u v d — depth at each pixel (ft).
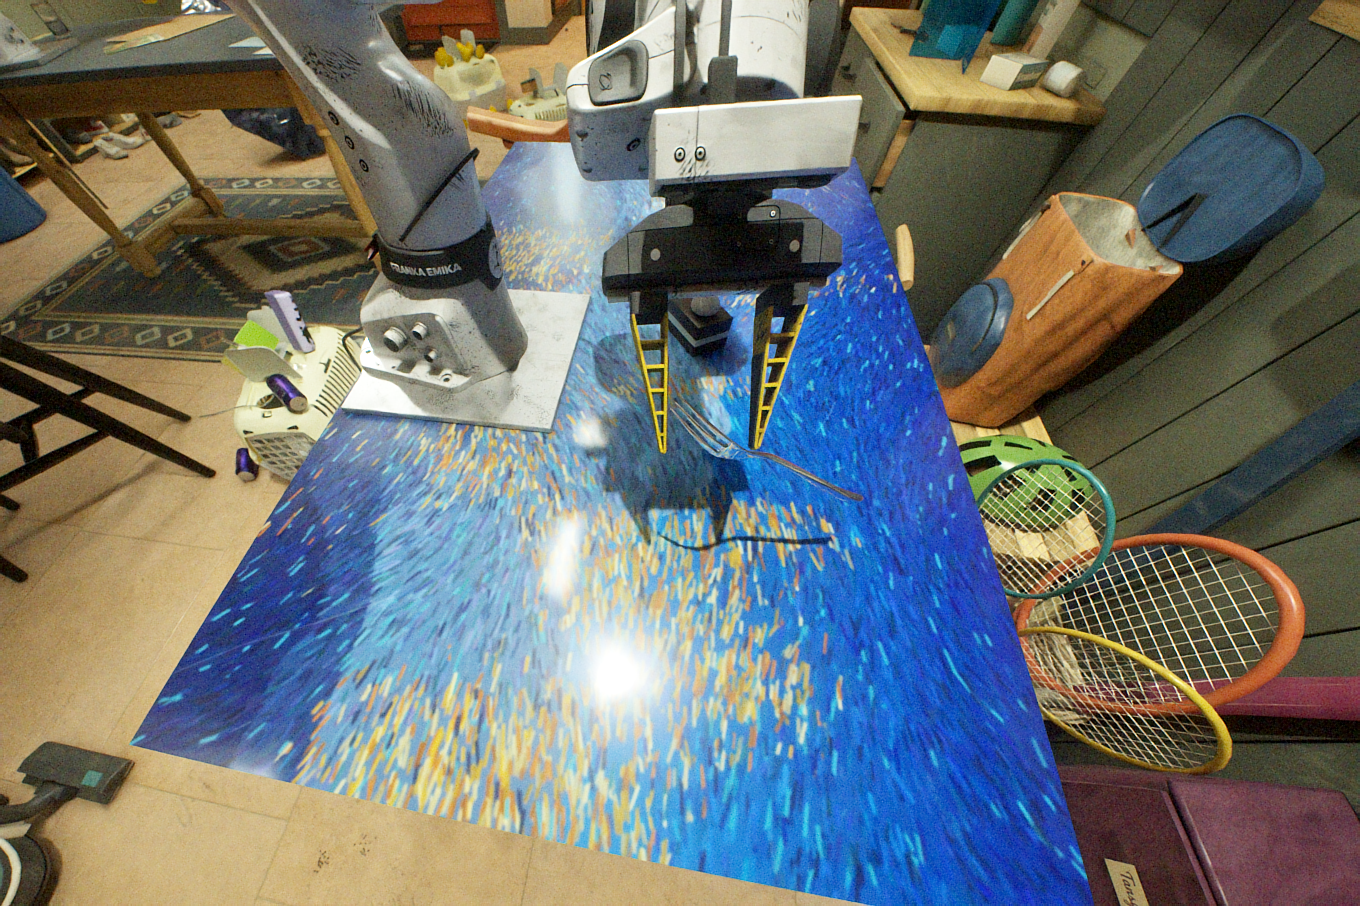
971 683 1.036
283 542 1.295
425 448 1.462
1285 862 1.104
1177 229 1.850
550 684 1.068
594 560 1.232
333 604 1.191
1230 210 1.659
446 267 1.228
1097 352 2.238
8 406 5.297
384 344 1.464
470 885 2.793
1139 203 2.049
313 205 7.674
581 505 1.326
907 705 1.017
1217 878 1.110
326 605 1.190
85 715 3.389
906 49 3.159
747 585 1.180
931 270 3.622
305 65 0.855
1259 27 1.761
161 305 6.243
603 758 0.984
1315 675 1.497
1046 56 2.780
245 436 3.733
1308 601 1.538
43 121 8.729
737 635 1.113
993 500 2.332
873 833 0.896
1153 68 2.244
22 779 3.167
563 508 1.323
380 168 1.009
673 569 1.211
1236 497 1.692
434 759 0.993
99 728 3.337
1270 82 1.727
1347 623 1.432
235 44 4.140
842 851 0.883
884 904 0.838
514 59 12.082
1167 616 2.005
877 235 2.074
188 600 3.862
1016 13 3.061
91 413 3.644
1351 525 1.445
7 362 5.765
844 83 4.056
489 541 1.274
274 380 3.567
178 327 5.940
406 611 1.174
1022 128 2.701
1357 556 1.423
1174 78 2.133
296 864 2.873
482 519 1.313
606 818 0.926
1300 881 1.081
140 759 3.218
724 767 0.967
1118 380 2.352
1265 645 1.648
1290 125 1.660
